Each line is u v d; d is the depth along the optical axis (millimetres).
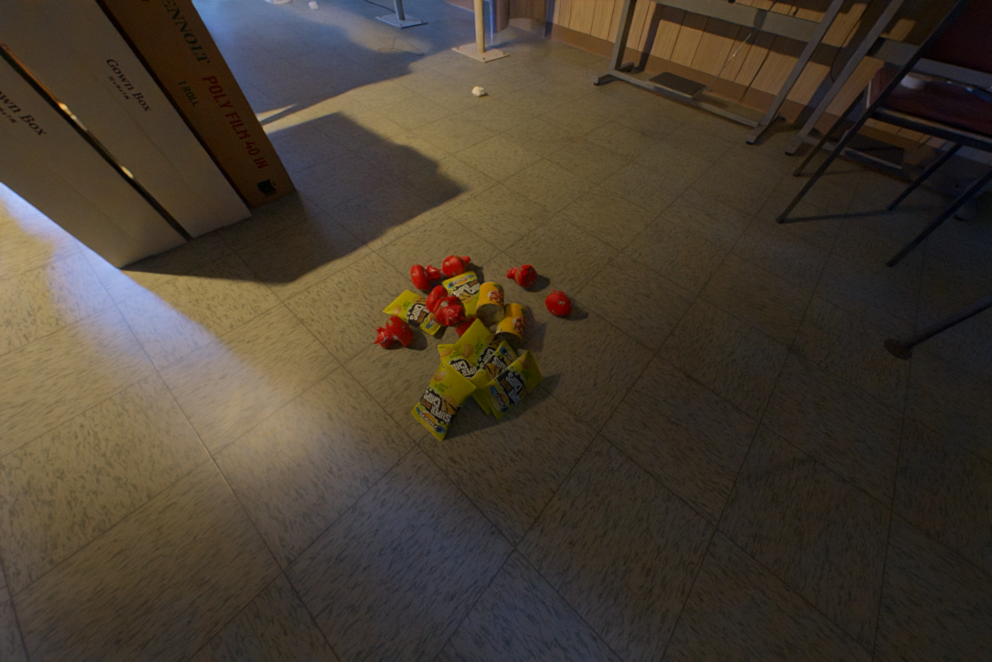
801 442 824
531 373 819
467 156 1499
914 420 884
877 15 1591
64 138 775
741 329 1024
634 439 797
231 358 839
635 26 2237
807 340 1019
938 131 1044
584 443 782
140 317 888
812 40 1541
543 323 980
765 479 765
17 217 1068
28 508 629
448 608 591
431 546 643
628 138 1727
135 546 609
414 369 860
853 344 1023
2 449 683
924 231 1163
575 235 1230
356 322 932
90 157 819
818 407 885
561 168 1501
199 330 879
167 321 888
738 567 661
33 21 672
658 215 1344
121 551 603
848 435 845
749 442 814
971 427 885
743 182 1551
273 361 843
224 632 552
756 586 645
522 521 679
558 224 1260
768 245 1283
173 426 735
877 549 698
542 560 643
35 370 784
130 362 813
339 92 1785
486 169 1448
